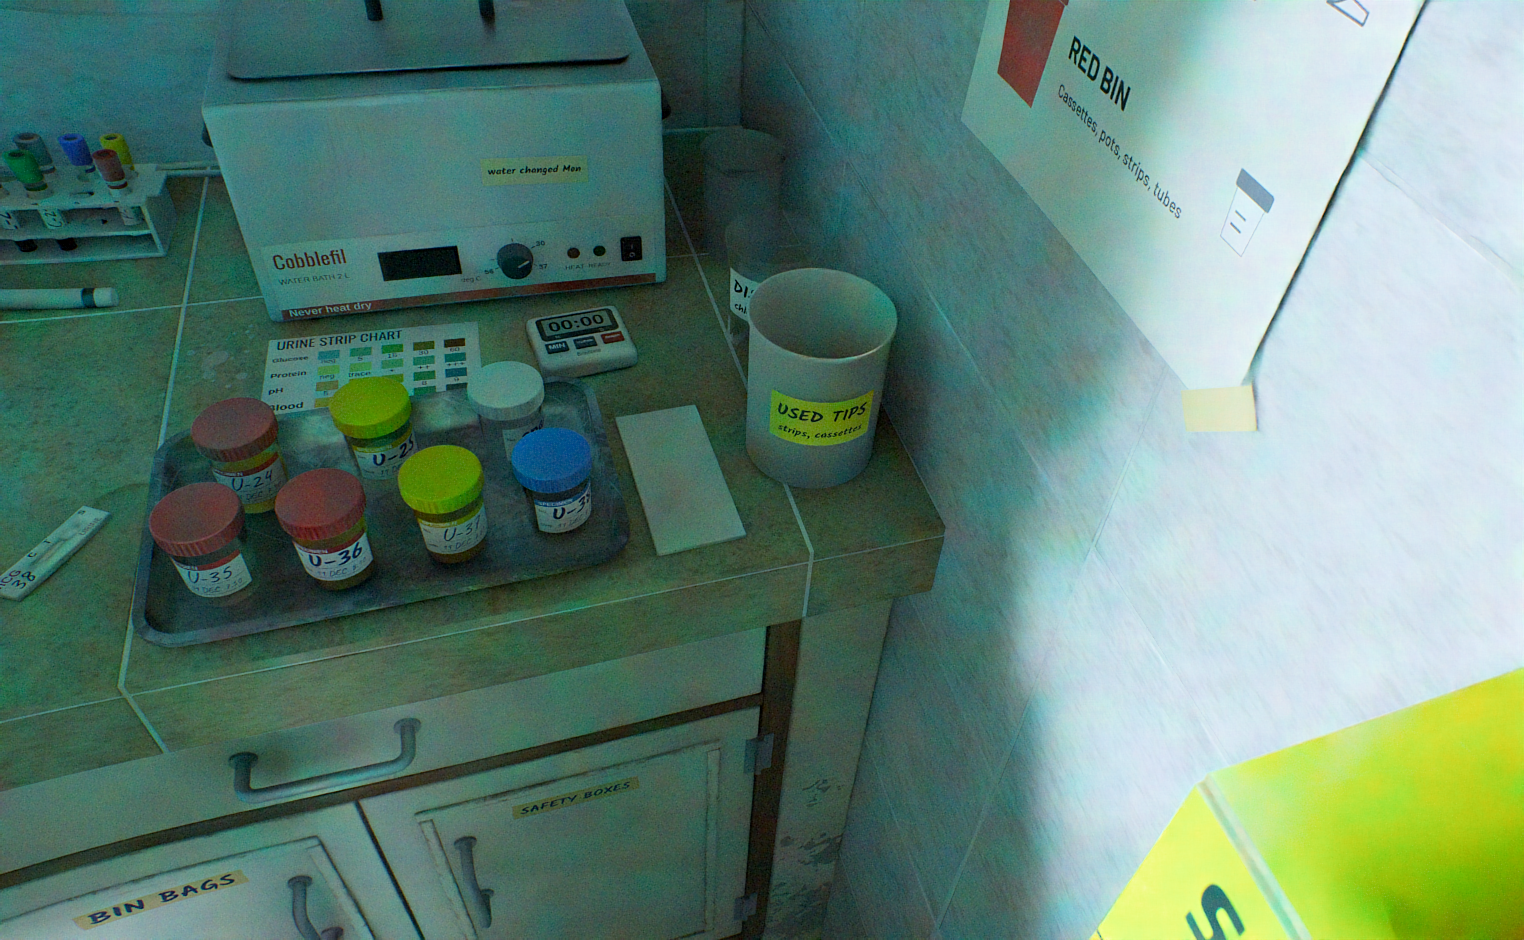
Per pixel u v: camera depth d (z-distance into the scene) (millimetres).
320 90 693
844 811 1114
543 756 852
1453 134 307
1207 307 424
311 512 592
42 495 662
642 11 994
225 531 579
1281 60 365
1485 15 291
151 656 589
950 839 826
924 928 928
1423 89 315
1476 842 206
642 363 818
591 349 795
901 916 991
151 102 905
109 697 577
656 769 924
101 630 598
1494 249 300
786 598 724
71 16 847
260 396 747
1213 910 214
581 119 756
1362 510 365
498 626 644
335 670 623
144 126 917
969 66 594
